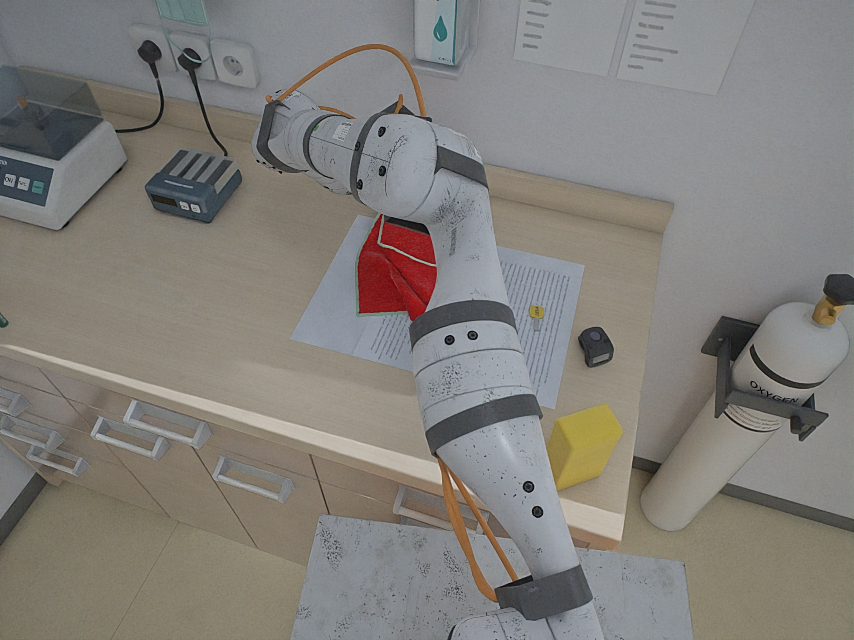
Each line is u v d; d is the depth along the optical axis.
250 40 1.119
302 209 1.166
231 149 1.274
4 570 1.628
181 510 1.507
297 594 1.597
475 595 0.732
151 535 1.687
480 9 0.946
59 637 1.533
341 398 0.918
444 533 0.776
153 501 1.529
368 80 1.105
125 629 1.545
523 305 1.028
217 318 1.007
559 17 0.916
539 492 0.443
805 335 1.065
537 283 1.057
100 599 1.587
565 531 0.441
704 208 1.086
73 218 1.147
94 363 0.953
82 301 1.027
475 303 0.492
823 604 1.591
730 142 0.980
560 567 0.426
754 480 1.677
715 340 1.305
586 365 0.957
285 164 0.785
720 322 1.262
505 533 0.952
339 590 0.734
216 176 1.149
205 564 1.641
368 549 0.764
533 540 0.442
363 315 1.010
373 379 0.939
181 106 1.269
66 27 1.233
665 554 1.665
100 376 0.939
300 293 1.041
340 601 0.727
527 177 1.135
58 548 1.664
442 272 0.552
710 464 1.389
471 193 0.563
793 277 1.137
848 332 1.193
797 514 1.726
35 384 1.126
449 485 0.512
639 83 0.955
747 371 1.172
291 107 0.785
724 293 1.217
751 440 1.274
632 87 0.963
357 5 1.004
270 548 1.514
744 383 1.188
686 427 1.592
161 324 0.999
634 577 0.746
